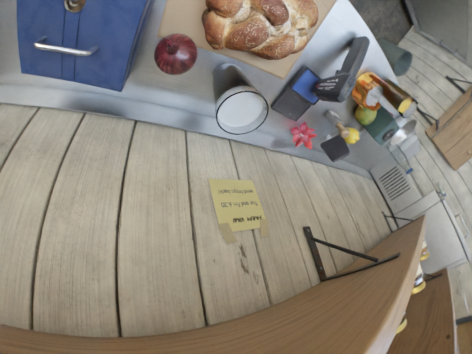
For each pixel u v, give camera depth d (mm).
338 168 685
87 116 275
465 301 362
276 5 192
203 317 186
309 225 387
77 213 186
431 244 542
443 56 617
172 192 278
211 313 193
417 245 180
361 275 201
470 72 449
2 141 154
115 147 272
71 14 126
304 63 351
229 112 288
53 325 96
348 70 307
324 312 124
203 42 285
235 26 226
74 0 112
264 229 316
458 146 597
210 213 289
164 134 344
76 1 115
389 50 905
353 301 118
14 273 98
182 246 235
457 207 599
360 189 711
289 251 314
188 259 227
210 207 296
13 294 85
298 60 343
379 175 908
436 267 479
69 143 231
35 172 174
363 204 635
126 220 217
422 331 196
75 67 187
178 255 224
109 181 235
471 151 499
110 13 148
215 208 296
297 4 205
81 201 197
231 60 327
